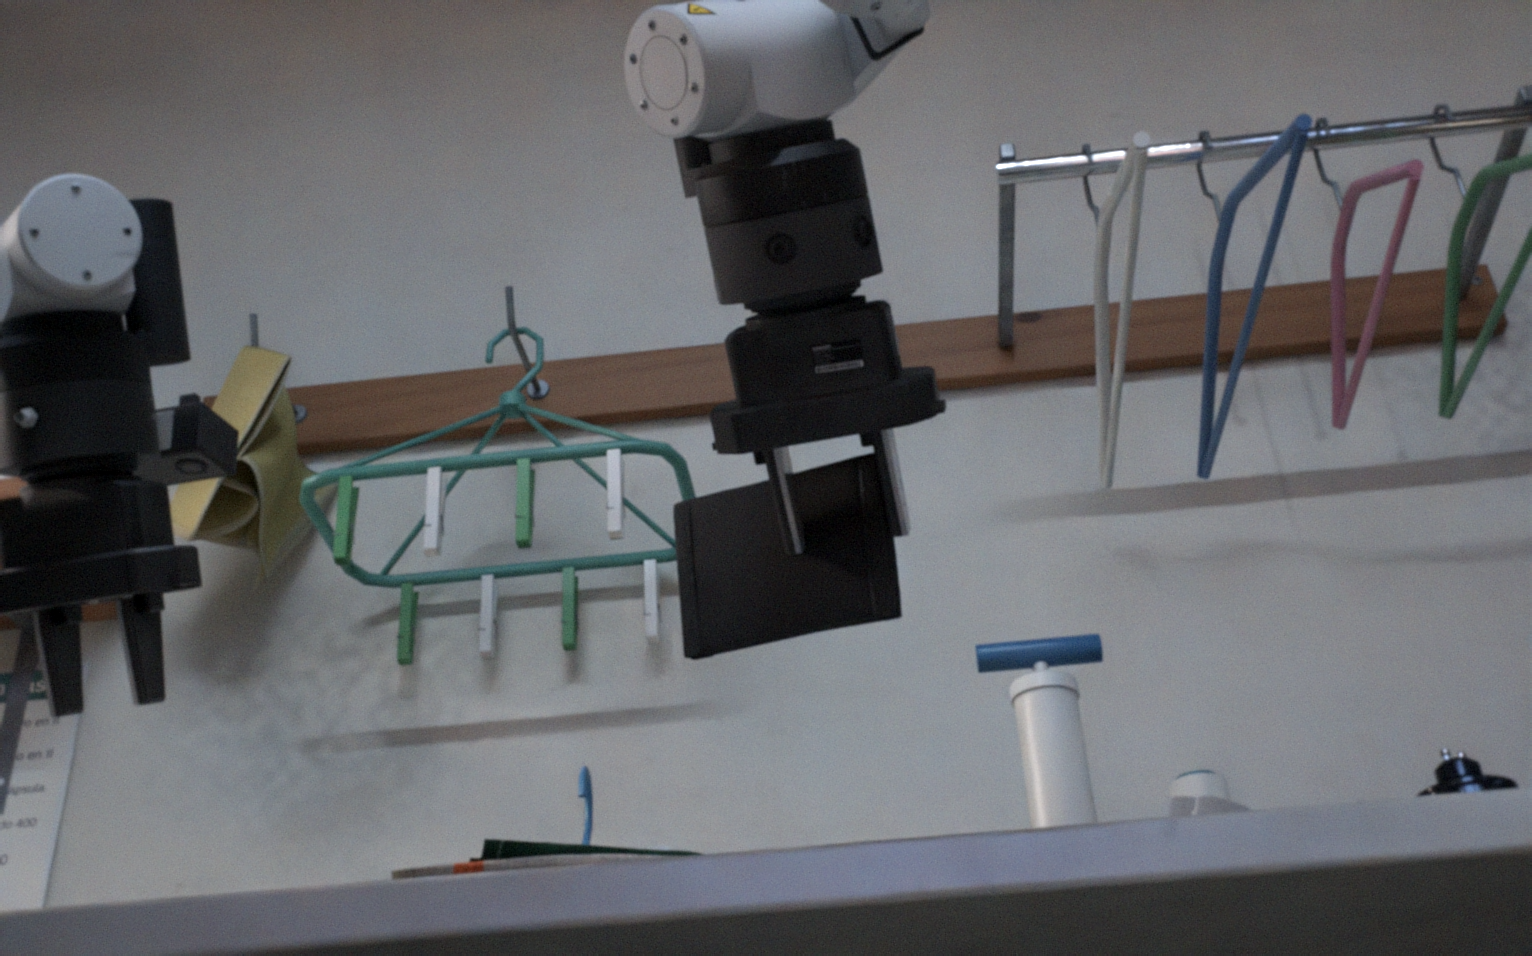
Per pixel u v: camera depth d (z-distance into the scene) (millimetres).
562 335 1664
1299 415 1516
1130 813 1335
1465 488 1457
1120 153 1352
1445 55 1729
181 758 1459
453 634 1494
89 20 2006
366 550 1553
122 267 949
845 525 937
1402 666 1375
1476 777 825
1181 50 1775
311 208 1797
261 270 1757
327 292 1730
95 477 954
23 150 1897
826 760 1389
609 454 1326
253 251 1773
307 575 1546
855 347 890
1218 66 1757
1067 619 1433
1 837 1430
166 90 1924
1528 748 1326
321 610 1524
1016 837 719
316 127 1863
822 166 866
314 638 1508
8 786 1455
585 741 1423
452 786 1415
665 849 797
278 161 1841
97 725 1486
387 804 1413
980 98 1771
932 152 1738
